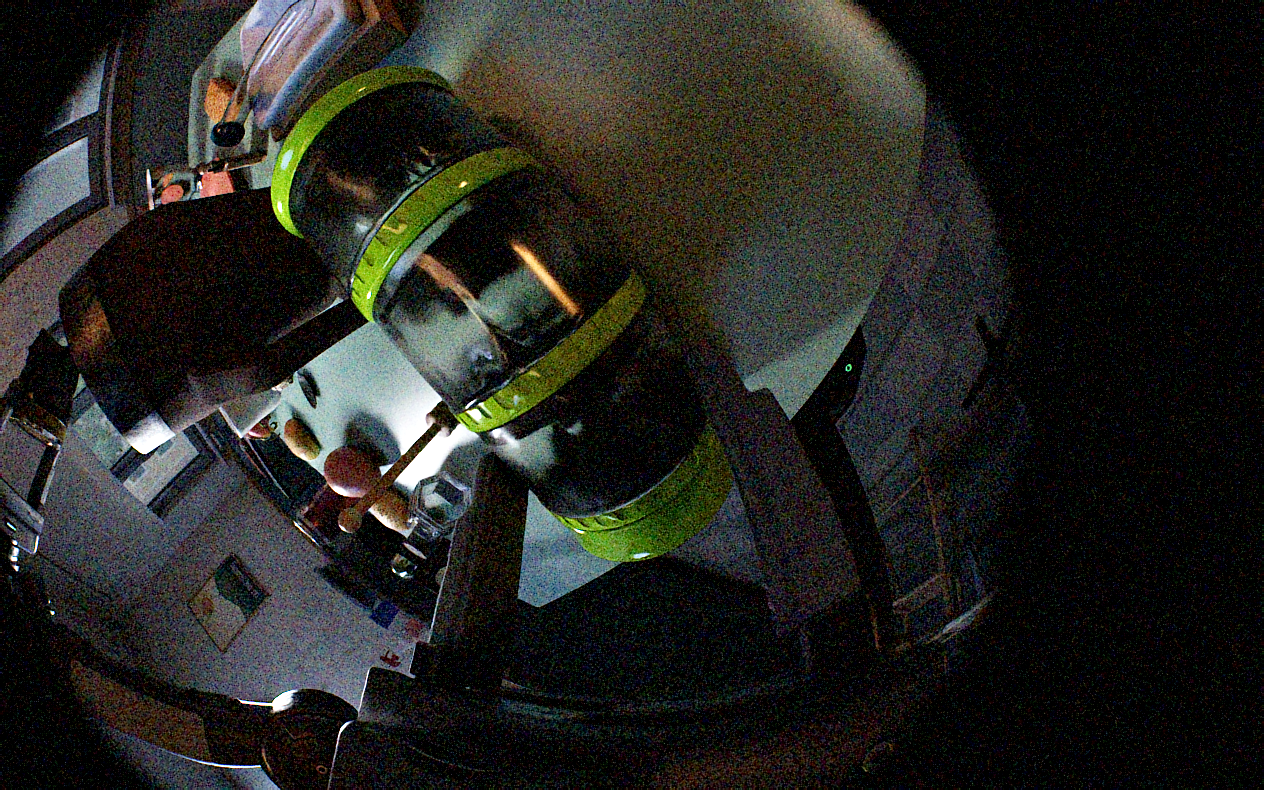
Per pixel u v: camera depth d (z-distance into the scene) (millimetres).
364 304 75
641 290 73
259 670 857
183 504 1199
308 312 168
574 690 820
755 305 91
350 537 1692
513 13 54
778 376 100
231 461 1589
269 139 133
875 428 513
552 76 72
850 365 358
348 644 1194
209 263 83
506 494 102
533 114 86
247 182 169
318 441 409
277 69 66
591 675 873
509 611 76
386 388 234
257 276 113
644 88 63
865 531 181
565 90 75
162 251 61
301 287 146
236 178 171
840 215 51
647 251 102
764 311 90
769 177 61
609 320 65
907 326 318
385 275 66
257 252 110
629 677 860
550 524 244
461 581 75
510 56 70
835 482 273
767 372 102
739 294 93
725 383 56
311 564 1486
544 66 70
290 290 139
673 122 67
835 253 60
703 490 76
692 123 64
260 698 721
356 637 1241
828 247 61
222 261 90
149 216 55
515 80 78
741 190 70
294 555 1489
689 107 60
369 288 69
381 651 1219
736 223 79
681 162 76
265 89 70
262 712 81
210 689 582
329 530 352
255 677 810
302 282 145
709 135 64
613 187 93
